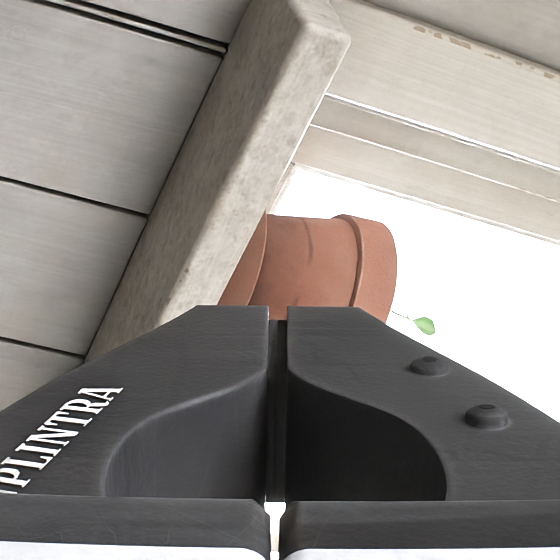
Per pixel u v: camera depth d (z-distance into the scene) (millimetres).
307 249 579
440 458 106
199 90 572
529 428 112
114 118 573
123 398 118
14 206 591
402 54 565
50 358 648
